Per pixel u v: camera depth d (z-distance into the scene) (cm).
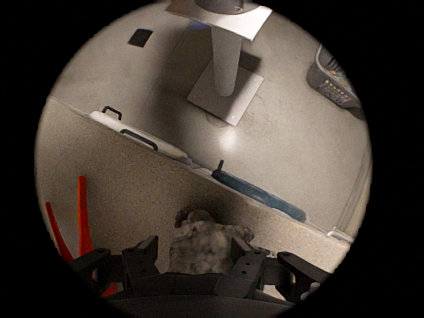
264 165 107.6
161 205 20.9
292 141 105.4
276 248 19.0
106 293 19.5
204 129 113.1
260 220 19.3
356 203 91.4
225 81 89.0
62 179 23.1
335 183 101.0
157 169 21.0
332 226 100.6
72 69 130.5
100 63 125.6
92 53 127.5
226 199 19.8
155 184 21.0
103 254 8.1
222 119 110.7
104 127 22.4
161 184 20.9
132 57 121.4
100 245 22.0
